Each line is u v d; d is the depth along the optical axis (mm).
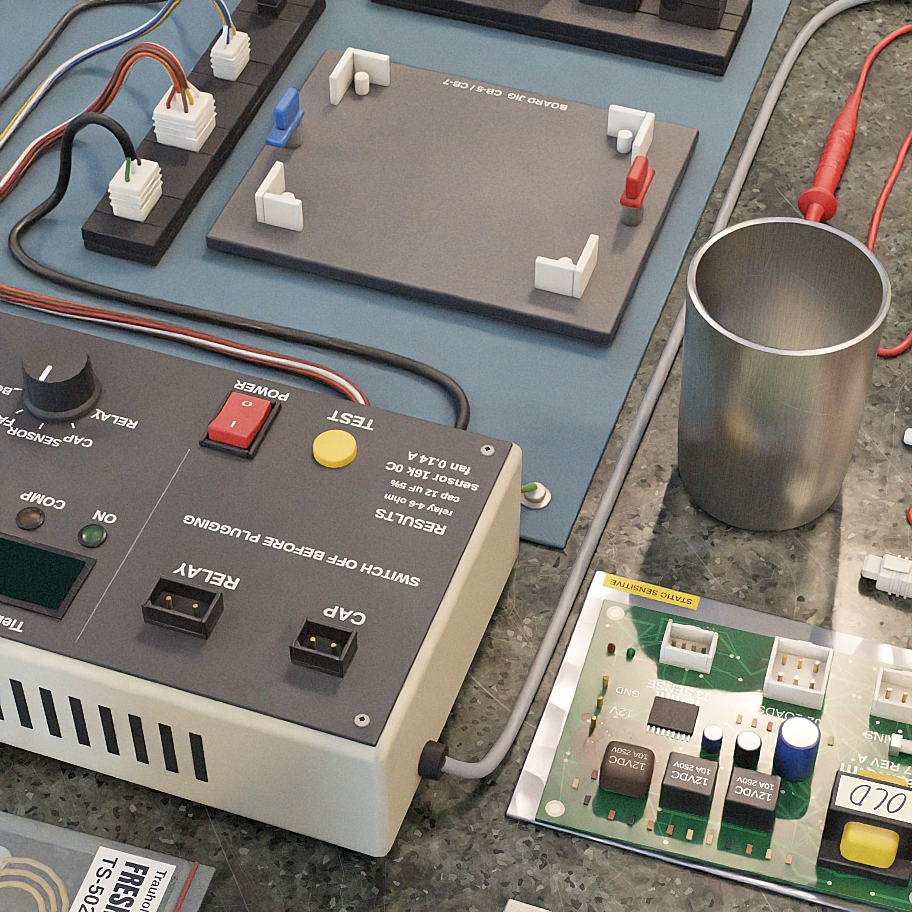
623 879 796
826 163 1050
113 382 864
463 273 997
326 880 795
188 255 1022
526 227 1019
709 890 793
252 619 783
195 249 1025
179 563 801
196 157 1049
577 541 906
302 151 1056
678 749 829
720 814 810
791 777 817
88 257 1021
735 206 1050
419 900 790
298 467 833
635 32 1118
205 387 862
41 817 814
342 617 783
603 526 906
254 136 1081
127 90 1106
